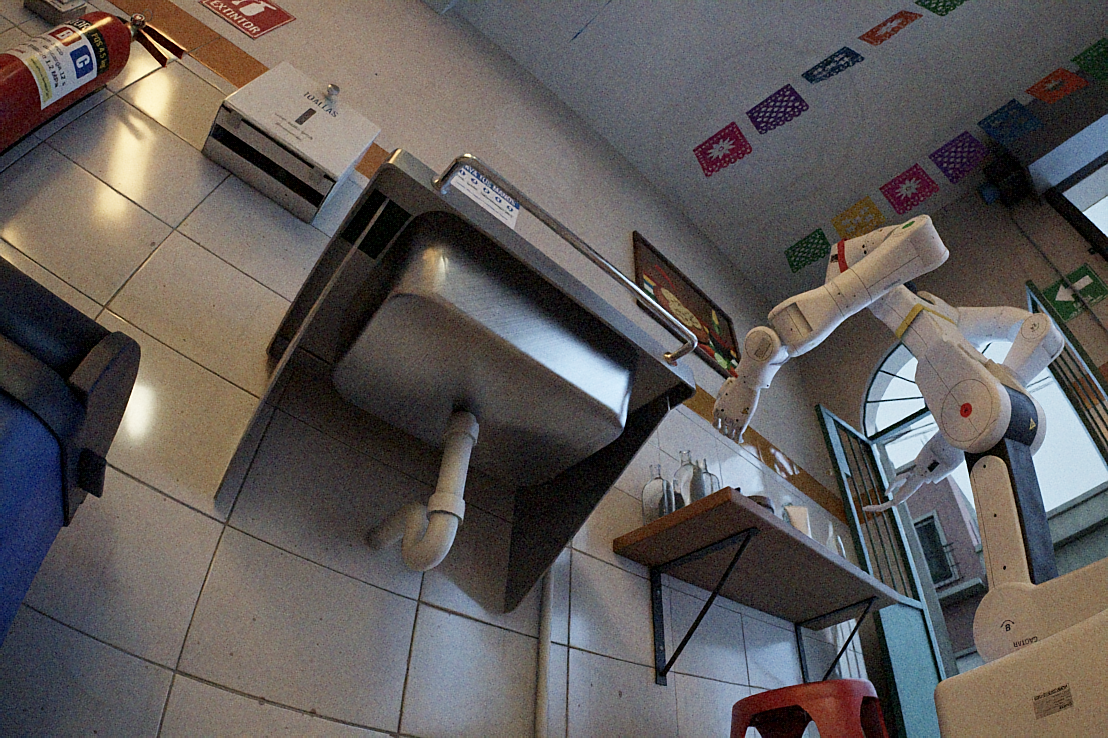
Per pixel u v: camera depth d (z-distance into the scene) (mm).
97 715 371
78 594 417
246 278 791
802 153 2683
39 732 311
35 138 539
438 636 757
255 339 759
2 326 259
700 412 1809
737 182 2827
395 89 1424
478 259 648
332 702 588
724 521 1045
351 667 634
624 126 2594
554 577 991
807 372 3104
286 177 946
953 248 2697
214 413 656
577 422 742
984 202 2536
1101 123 1941
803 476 2271
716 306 2469
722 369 2123
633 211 2359
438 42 1808
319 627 631
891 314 1236
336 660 624
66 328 310
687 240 2744
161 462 567
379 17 1573
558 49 2289
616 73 2385
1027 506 825
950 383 994
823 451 2708
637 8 2147
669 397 886
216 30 961
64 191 567
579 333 737
